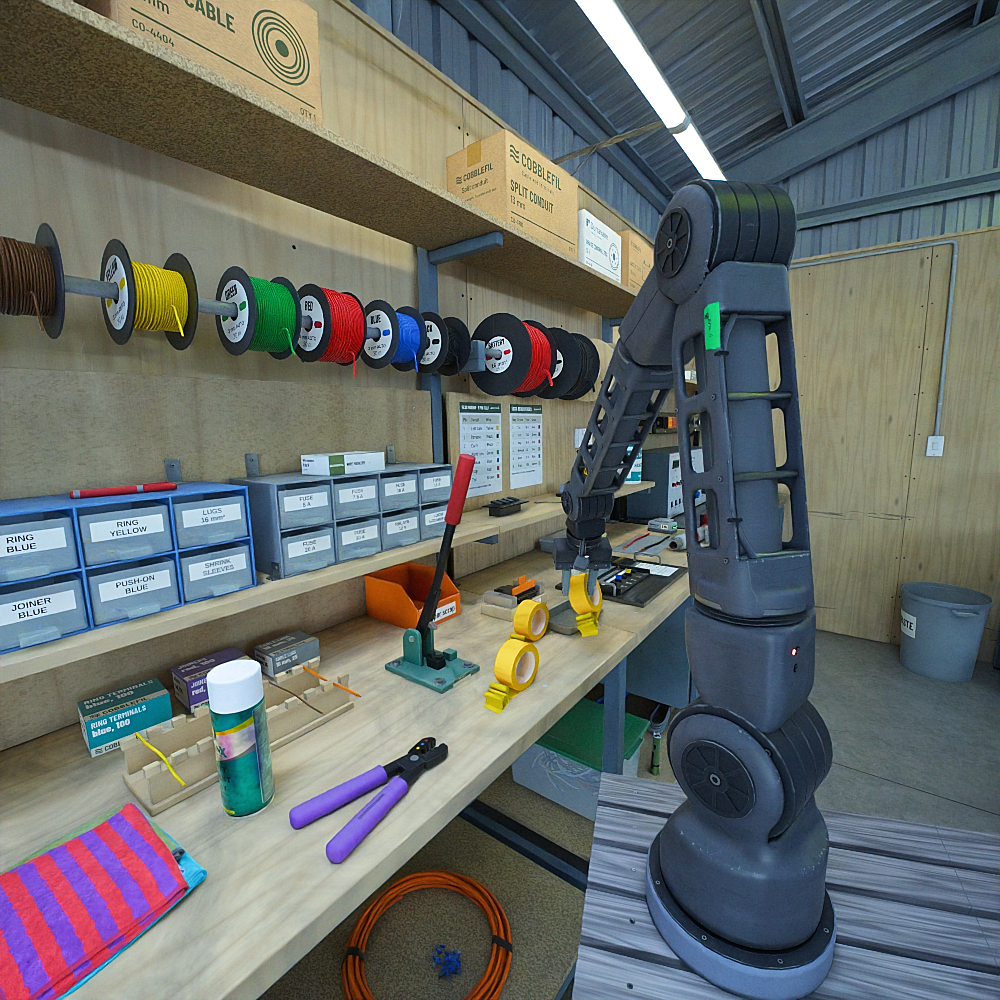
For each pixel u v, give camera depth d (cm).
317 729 78.9
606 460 80.7
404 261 136.2
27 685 75.0
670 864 53.6
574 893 126.2
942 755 202.2
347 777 67.9
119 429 82.2
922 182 285.2
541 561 174.5
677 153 324.3
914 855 62.5
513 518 144.0
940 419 276.9
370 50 121.6
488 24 192.7
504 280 172.4
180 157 84.4
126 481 83.6
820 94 292.6
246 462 99.5
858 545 308.8
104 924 44.8
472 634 114.5
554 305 199.6
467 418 152.8
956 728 219.7
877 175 297.0
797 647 46.3
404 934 116.2
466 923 118.8
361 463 104.5
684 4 215.0
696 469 276.0
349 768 69.7
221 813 61.5
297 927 47.1
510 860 136.5
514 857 137.4
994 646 275.0
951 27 258.4
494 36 187.4
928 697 245.4
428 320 115.6
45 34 56.3
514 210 126.3
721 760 48.0
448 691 90.0
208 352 98.2
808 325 309.4
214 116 73.4
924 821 168.7
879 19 244.2
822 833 50.5
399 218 112.6
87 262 81.6
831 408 308.0
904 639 275.0
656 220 348.1
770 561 46.5
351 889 51.6
